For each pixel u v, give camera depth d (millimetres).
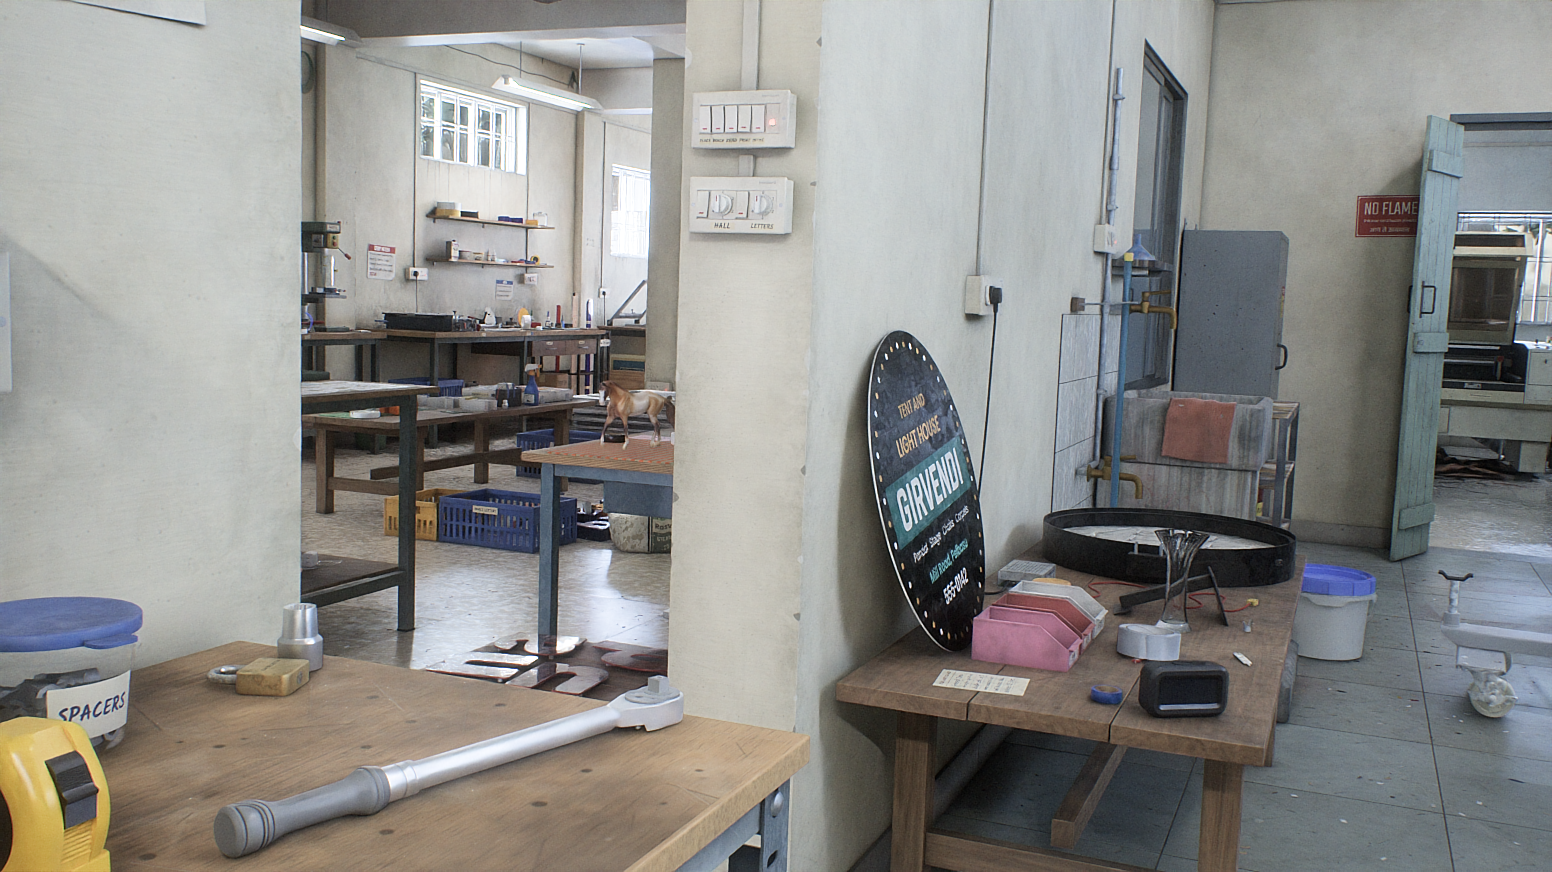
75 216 909
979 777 3308
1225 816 2264
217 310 1027
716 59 2164
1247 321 6248
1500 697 3938
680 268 2217
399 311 10105
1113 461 4089
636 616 4809
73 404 918
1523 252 10037
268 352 1078
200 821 699
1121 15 4482
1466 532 7420
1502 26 6435
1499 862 2914
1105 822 3050
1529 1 6385
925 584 2397
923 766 2461
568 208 12139
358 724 860
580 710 904
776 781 821
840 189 2217
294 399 1108
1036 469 3774
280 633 1112
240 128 1035
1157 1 5168
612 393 2992
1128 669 2427
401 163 10008
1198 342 6337
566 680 2586
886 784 2686
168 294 984
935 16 2621
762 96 2097
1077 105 3930
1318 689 4200
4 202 862
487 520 5974
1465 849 2978
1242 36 6873
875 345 2435
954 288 2882
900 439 2428
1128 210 4904
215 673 923
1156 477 4522
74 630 760
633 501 3206
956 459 2718
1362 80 6679
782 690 2204
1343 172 6742
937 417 2657
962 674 2350
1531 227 14741
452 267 10655
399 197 10014
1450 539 7163
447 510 6056
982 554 2753
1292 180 6834
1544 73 6384
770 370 2169
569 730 818
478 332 9822
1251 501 4813
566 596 5088
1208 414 4425
